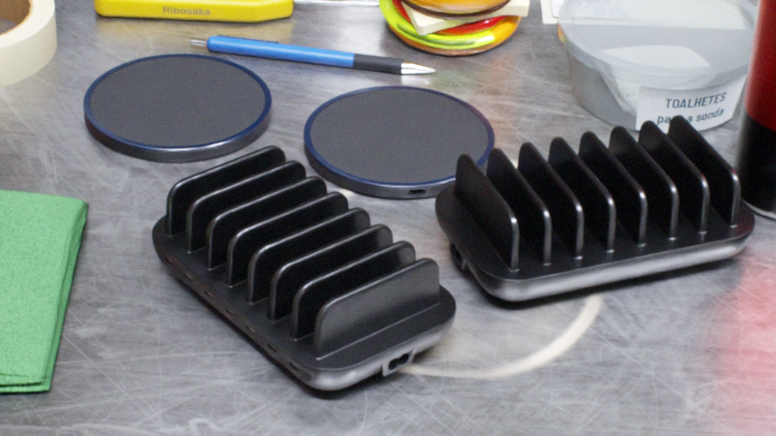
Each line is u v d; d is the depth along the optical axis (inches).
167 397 33.77
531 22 45.32
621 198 36.70
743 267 37.50
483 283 35.76
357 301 33.26
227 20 44.76
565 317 36.01
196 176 35.93
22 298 35.34
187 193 35.93
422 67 43.01
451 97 41.72
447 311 34.52
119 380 34.11
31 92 42.03
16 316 34.92
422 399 33.94
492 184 36.02
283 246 34.36
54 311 35.21
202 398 33.77
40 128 40.84
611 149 38.25
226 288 34.88
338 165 39.39
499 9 43.30
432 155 39.81
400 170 39.31
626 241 36.48
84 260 37.01
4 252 36.12
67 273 36.46
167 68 42.41
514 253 35.41
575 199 35.68
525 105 42.23
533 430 33.35
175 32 44.40
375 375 34.44
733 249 36.87
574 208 35.64
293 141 40.73
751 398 34.24
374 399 33.90
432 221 38.46
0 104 41.58
